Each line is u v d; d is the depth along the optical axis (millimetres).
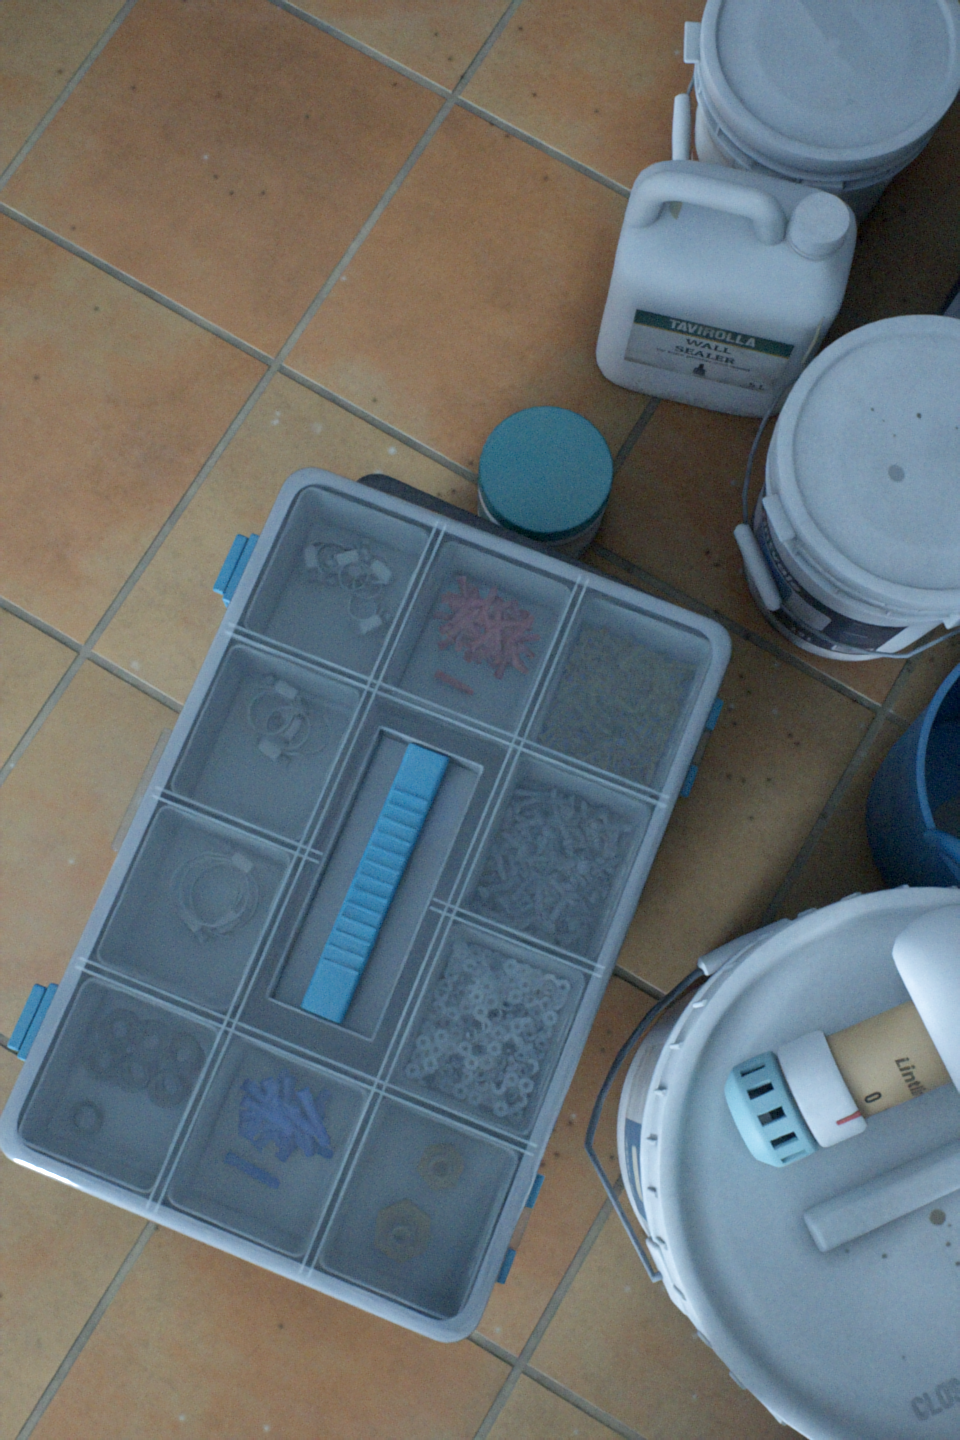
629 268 1368
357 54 1642
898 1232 991
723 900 1479
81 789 1491
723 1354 962
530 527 1419
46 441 1556
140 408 1564
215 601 1527
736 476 1559
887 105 1414
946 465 1284
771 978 1020
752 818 1495
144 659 1515
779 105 1412
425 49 1643
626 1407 1393
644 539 1546
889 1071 938
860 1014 1017
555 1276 1413
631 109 1633
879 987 1020
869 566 1267
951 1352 978
